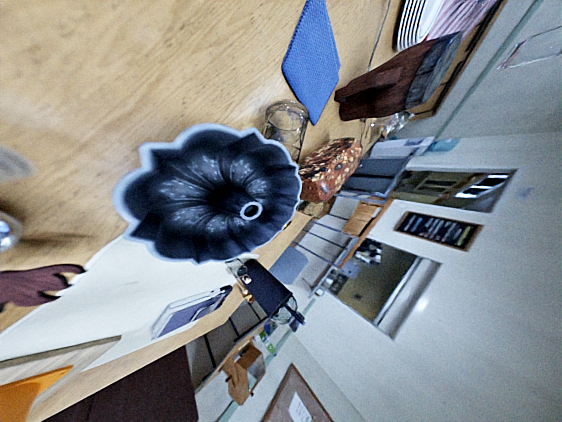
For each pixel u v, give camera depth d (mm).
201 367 1134
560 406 986
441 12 440
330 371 1639
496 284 1390
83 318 184
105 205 143
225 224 264
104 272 173
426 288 1607
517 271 1370
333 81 265
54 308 157
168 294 266
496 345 1222
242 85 172
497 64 1533
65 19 87
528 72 1492
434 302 1527
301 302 2201
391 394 1352
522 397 1061
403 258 5952
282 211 292
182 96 141
